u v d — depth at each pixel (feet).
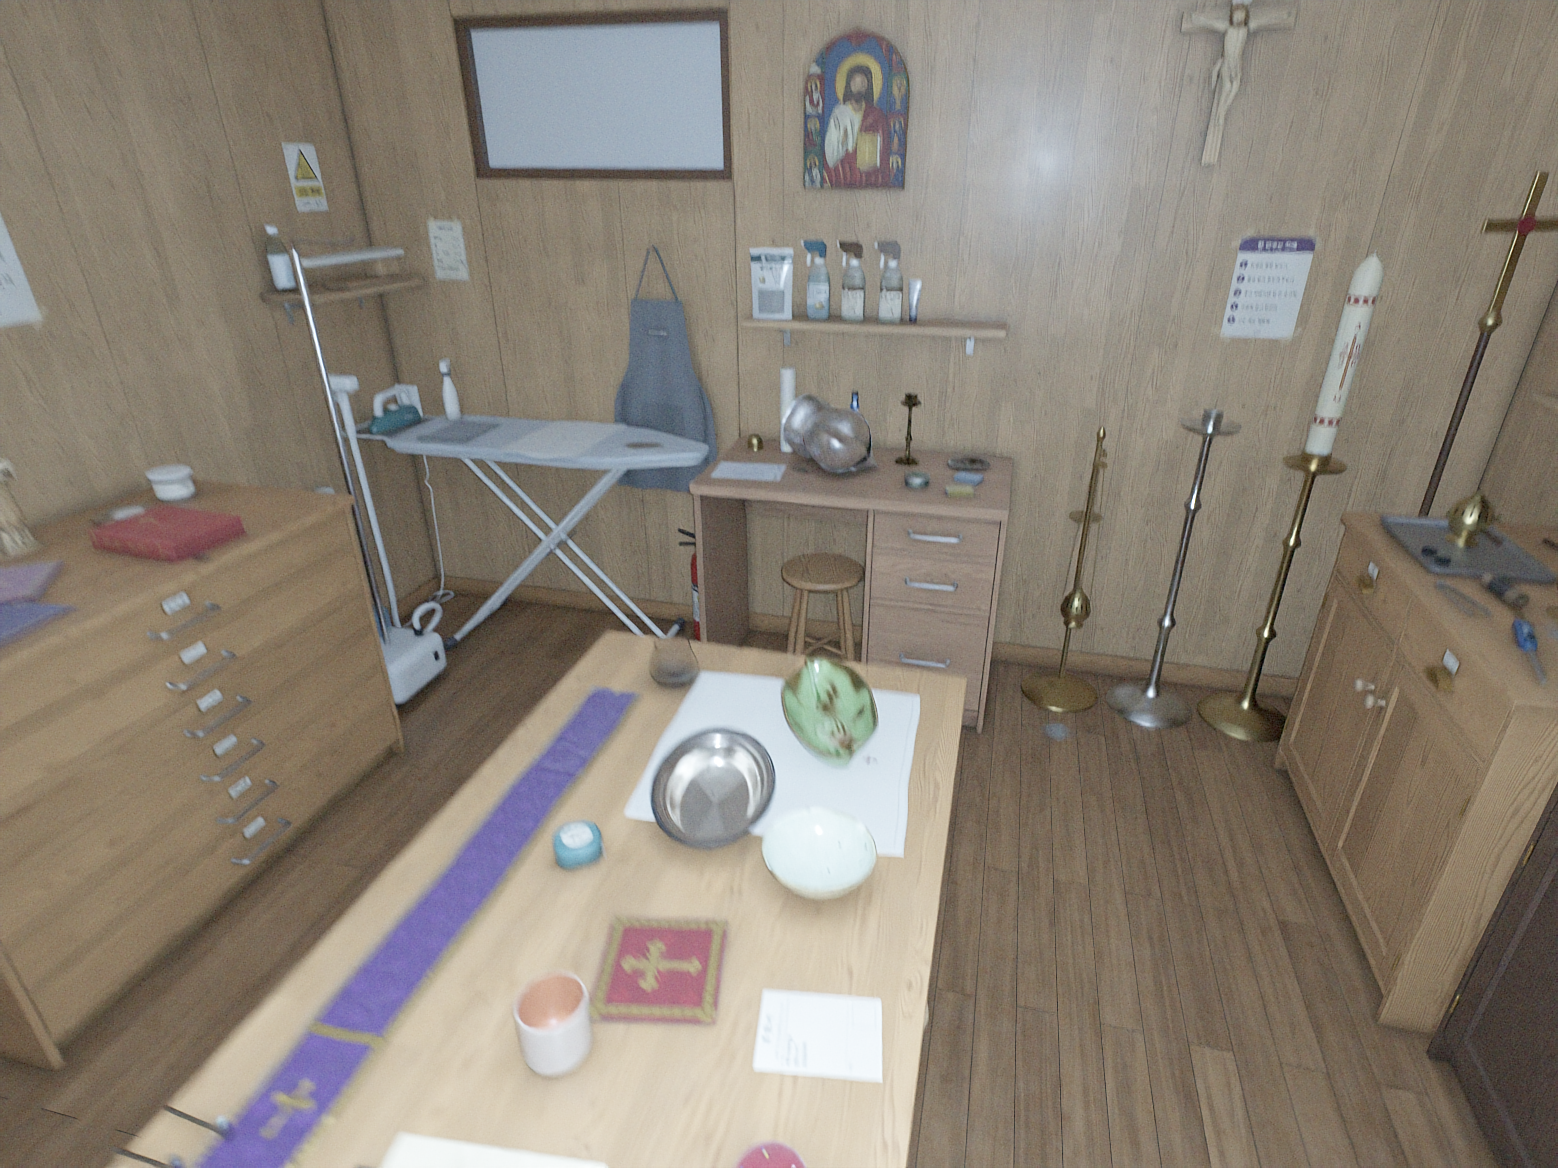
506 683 11.017
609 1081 3.257
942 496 9.117
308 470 10.632
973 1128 5.944
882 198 9.503
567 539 11.534
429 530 12.991
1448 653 6.253
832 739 5.135
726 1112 3.151
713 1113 3.148
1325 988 6.968
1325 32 8.008
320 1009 3.522
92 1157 5.801
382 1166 2.989
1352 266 8.718
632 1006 3.514
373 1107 3.173
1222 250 8.929
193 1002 6.845
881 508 9.030
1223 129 8.434
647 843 4.391
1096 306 9.438
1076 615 9.783
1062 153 8.909
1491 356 8.760
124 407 8.362
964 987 6.952
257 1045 3.397
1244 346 9.254
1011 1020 6.688
